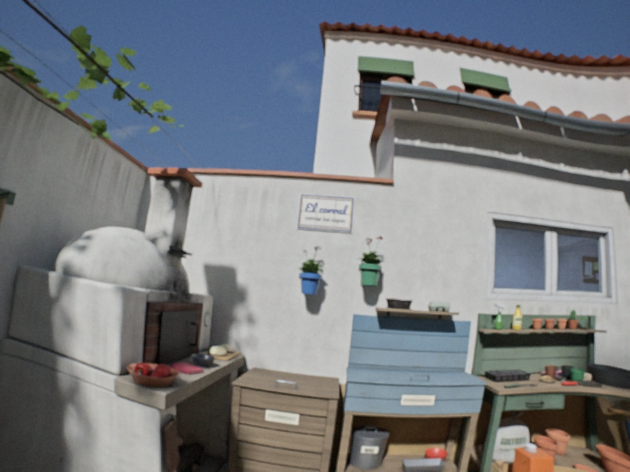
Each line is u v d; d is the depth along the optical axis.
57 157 1.745
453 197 2.585
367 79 4.980
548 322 2.187
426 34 4.829
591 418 2.075
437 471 1.896
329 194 2.685
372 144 4.706
